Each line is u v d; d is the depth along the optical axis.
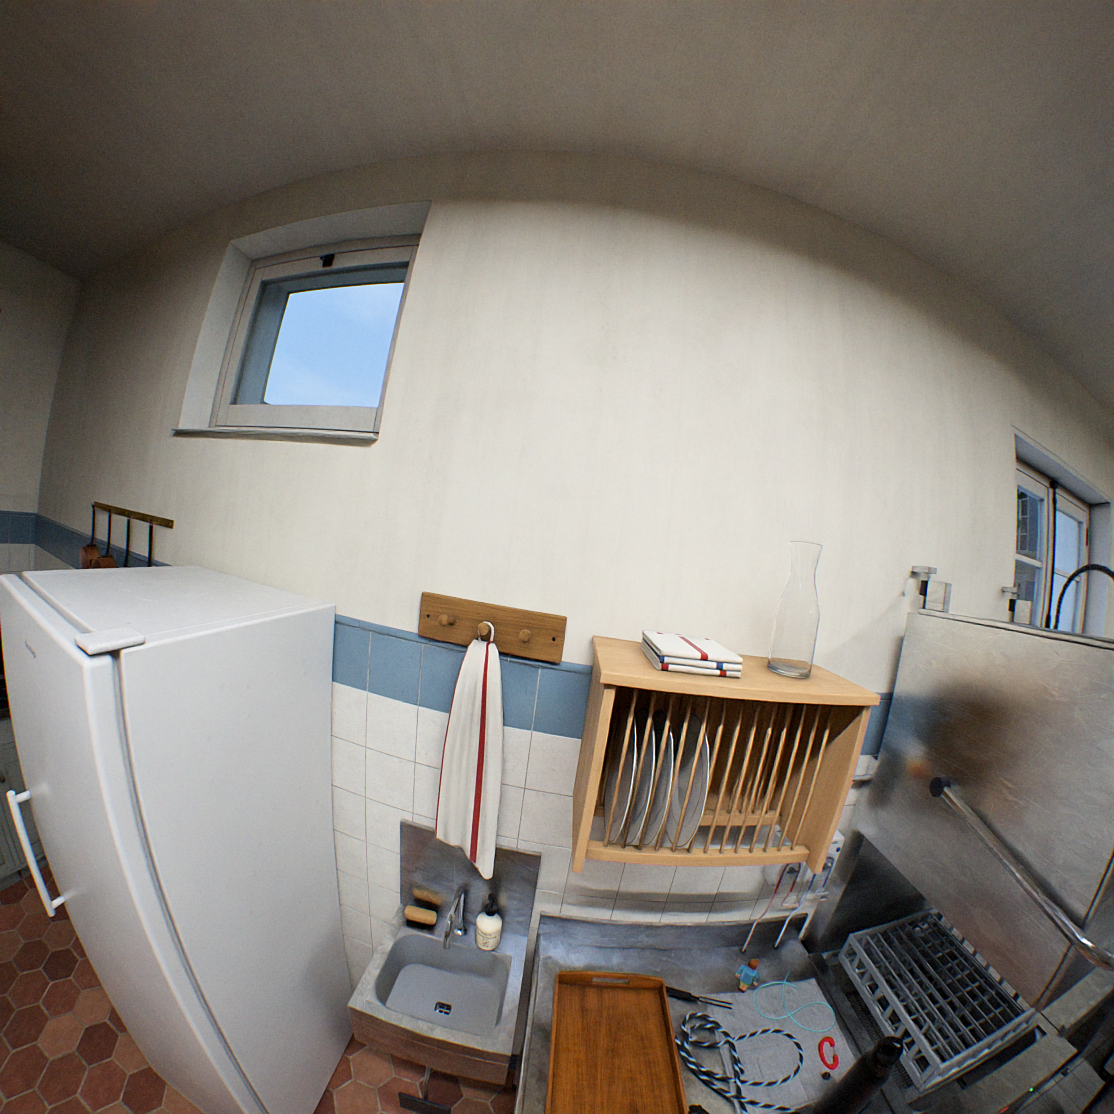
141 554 1.038
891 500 0.844
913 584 0.835
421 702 0.936
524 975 0.912
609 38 0.545
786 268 0.869
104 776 0.297
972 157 0.394
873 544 0.849
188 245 1.045
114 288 1.102
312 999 0.707
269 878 0.641
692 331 0.892
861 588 0.852
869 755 0.838
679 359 0.895
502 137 0.888
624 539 0.904
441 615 0.843
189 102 0.525
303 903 0.759
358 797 0.952
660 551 0.897
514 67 0.653
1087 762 0.206
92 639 0.316
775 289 0.872
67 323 1.125
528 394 0.924
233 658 0.589
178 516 1.018
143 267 1.077
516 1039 0.913
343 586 0.960
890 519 0.844
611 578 0.906
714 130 0.737
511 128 0.853
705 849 0.659
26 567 1.094
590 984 0.734
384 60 0.604
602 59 0.606
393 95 0.722
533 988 0.708
